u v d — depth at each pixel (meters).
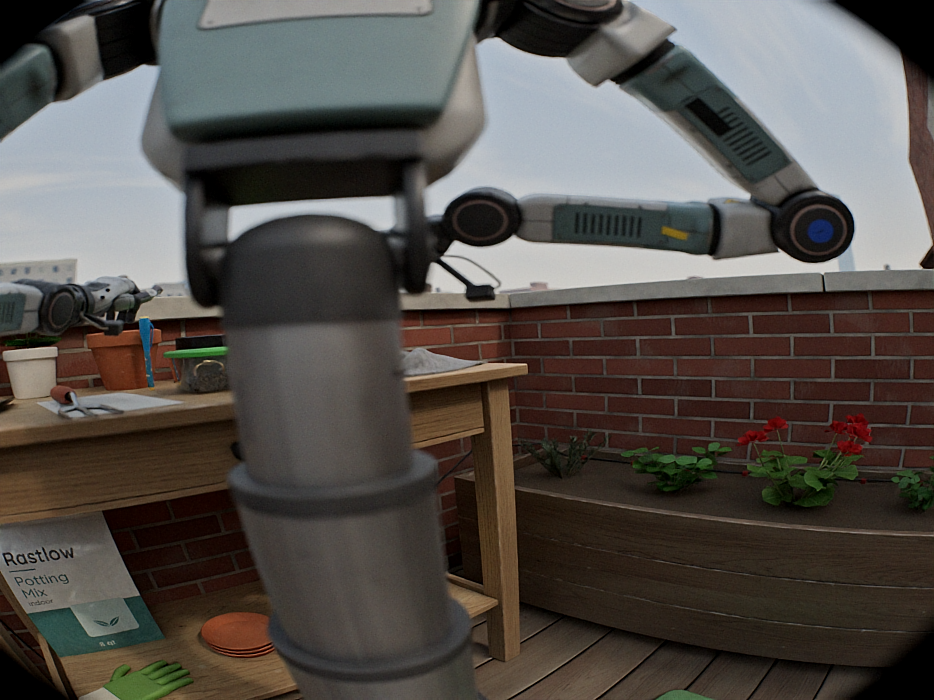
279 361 0.251
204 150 0.236
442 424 0.840
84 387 0.844
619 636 1.016
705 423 1.287
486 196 0.453
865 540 0.633
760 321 1.156
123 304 0.572
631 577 0.973
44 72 0.204
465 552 1.321
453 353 1.533
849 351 1.000
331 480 0.258
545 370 1.628
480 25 0.316
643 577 0.953
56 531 0.631
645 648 0.938
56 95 0.248
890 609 0.563
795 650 0.688
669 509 0.996
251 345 0.254
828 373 1.044
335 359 0.256
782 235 0.417
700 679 0.754
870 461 0.966
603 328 1.472
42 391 0.664
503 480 0.922
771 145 0.365
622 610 0.989
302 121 0.243
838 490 0.924
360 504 0.251
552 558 1.116
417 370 0.821
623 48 0.313
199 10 0.211
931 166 2.467
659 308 1.345
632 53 0.315
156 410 0.502
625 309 1.416
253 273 0.248
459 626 0.307
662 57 0.325
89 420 0.444
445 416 0.845
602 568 1.023
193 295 0.263
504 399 0.921
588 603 1.053
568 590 1.091
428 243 0.274
